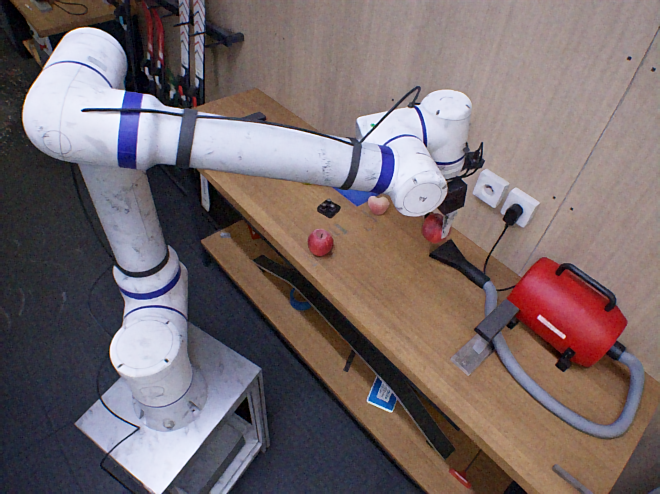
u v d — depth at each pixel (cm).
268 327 214.0
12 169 280.8
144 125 57.8
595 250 106.3
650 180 88.6
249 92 191.7
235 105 183.2
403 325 114.1
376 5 123.7
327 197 146.6
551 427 97.3
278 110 182.7
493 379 105.0
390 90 135.4
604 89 87.7
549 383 105.1
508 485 150.1
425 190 74.4
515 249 126.2
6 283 217.5
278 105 185.6
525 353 110.7
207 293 224.9
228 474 152.7
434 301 120.2
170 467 102.4
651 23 75.1
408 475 154.0
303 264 125.7
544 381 105.4
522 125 106.8
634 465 124.8
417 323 114.8
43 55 265.4
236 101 185.5
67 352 194.8
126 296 101.1
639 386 97.4
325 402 190.1
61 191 269.2
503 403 100.8
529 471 90.1
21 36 378.4
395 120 83.5
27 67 383.4
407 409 159.7
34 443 165.4
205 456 147.1
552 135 101.8
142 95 59.7
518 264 127.8
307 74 163.3
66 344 197.5
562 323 100.3
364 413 165.7
